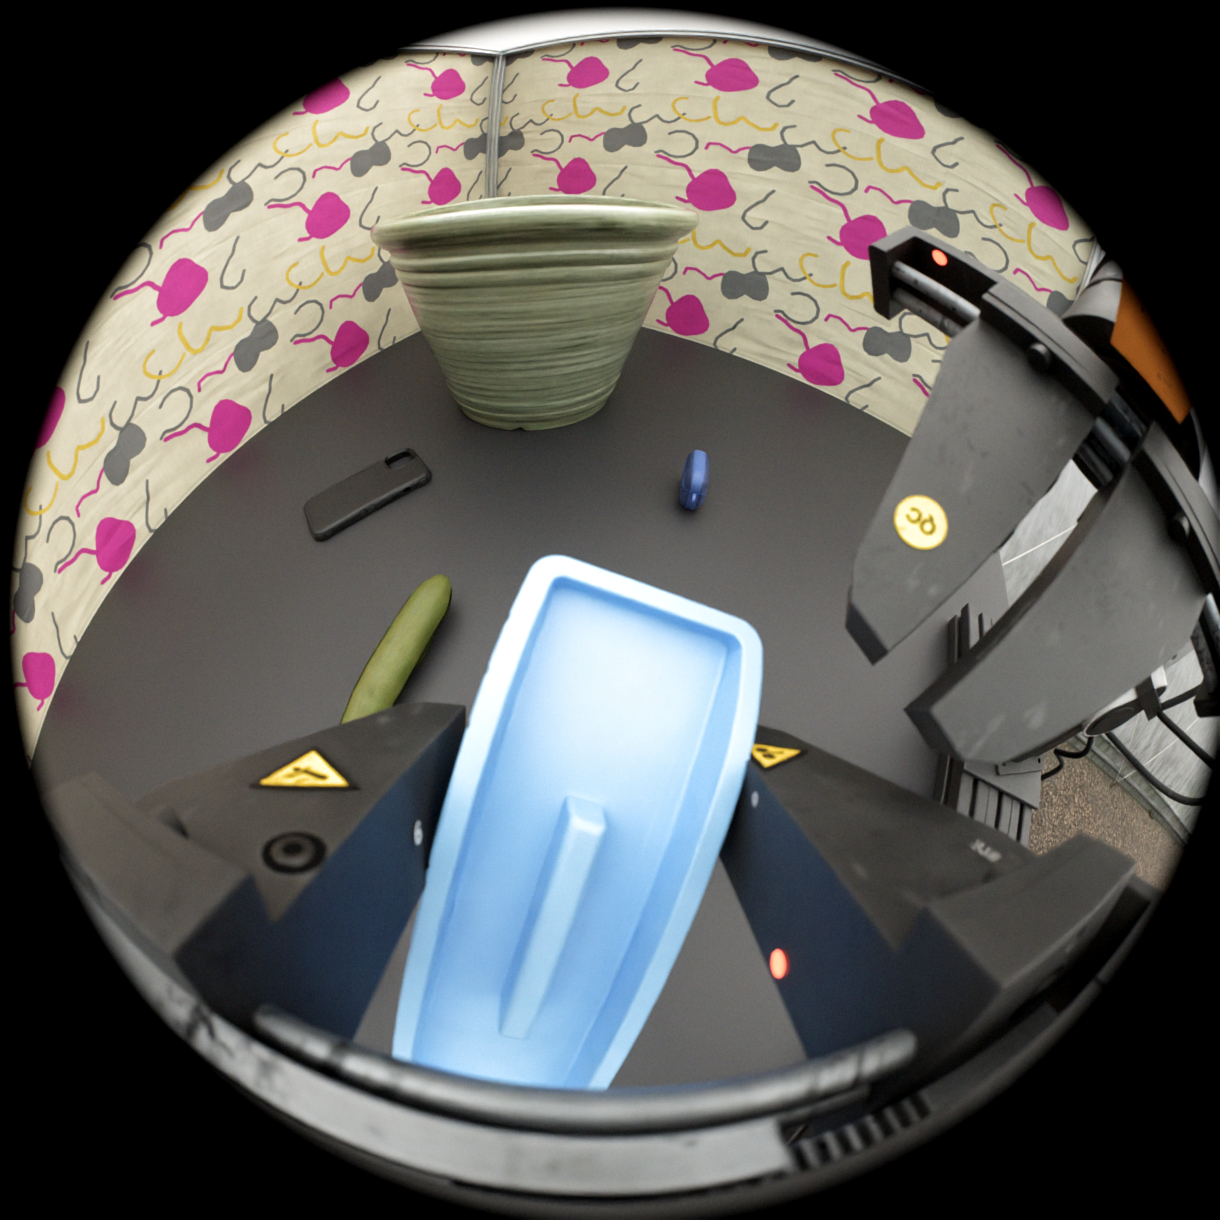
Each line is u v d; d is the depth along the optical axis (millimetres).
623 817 85
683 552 419
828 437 585
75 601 241
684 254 596
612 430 523
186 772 236
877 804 57
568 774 85
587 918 80
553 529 420
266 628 327
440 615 327
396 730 73
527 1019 59
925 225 341
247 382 433
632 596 87
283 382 500
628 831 85
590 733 88
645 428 532
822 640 379
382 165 348
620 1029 61
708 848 71
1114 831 927
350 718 271
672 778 88
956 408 56
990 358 53
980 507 53
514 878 80
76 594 241
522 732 86
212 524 392
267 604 341
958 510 55
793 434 572
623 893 82
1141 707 139
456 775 67
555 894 66
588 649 90
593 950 79
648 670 92
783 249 511
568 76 304
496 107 378
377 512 416
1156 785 116
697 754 89
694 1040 193
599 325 383
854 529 471
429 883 63
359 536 396
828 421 617
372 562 380
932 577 56
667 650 93
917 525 58
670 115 357
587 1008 75
